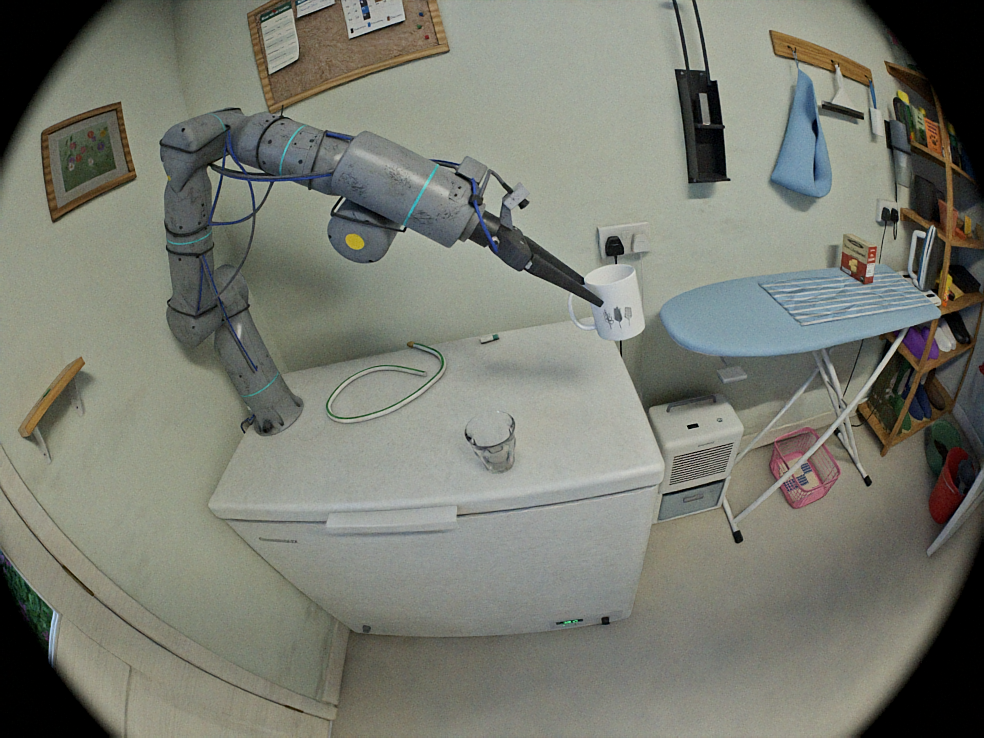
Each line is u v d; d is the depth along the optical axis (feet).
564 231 3.441
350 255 1.898
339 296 3.827
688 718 2.470
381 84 2.685
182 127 1.429
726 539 4.073
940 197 2.003
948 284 2.217
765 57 2.221
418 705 3.246
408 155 1.554
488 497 2.231
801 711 1.846
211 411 2.983
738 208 3.177
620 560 2.734
